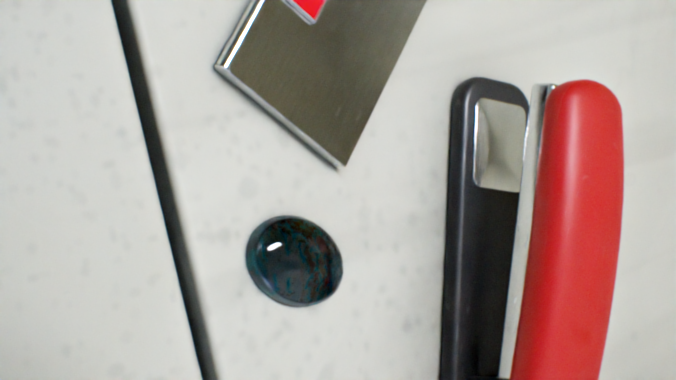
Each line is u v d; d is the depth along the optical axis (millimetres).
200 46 400
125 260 379
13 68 361
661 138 544
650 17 545
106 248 375
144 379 380
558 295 418
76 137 371
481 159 462
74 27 373
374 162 442
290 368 414
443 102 465
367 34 436
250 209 408
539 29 500
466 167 459
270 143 415
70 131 370
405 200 450
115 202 378
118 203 379
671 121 549
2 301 354
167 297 387
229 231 403
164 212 400
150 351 382
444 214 461
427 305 453
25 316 358
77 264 369
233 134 406
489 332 461
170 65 393
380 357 438
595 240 425
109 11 381
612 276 433
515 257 443
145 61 389
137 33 388
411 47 457
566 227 419
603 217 428
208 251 397
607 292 431
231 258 402
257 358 406
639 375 524
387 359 440
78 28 374
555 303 418
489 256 463
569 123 424
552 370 420
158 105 390
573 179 421
